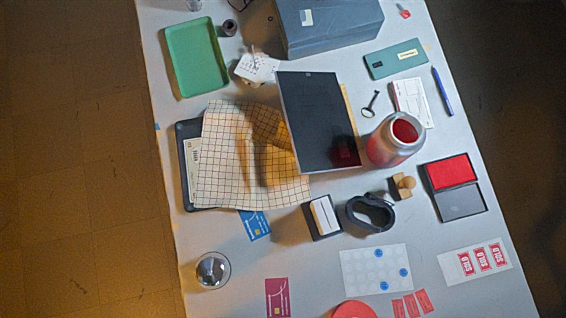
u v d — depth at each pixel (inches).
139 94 69.97
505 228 34.60
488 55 69.65
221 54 38.52
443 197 35.25
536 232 62.51
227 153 36.67
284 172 35.66
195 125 37.51
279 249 34.76
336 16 35.81
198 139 37.14
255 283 34.17
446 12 71.83
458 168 35.37
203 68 38.85
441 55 38.52
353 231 34.92
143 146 67.73
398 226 34.91
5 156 68.09
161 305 61.69
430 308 33.27
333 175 36.13
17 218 65.54
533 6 71.59
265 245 34.88
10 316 62.01
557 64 68.88
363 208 35.36
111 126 68.75
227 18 40.17
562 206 63.31
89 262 63.54
